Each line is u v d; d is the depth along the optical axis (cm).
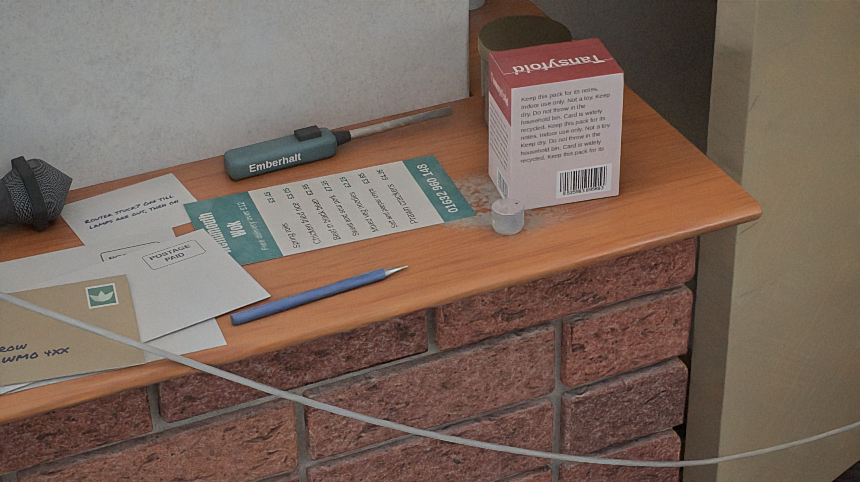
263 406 148.3
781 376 200.4
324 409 144.6
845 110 188.2
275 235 149.8
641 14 212.5
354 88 162.7
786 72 177.6
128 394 141.6
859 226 199.7
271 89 159.3
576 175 151.9
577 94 148.0
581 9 208.8
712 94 177.9
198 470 148.0
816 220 192.7
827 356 206.1
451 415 156.1
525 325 154.4
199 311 141.2
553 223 150.9
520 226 149.5
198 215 152.3
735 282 186.0
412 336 150.3
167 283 144.3
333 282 144.6
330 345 147.4
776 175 183.6
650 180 156.1
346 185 155.8
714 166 157.7
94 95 152.8
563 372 159.8
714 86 177.3
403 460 156.7
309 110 161.9
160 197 154.8
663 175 156.7
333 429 151.6
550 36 159.6
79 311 141.2
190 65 155.0
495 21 162.0
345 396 150.4
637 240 149.2
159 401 143.9
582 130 149.9
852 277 203.1
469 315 151.4
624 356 160.8
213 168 158.5
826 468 216.8
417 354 151.5
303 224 151.1
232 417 147.2
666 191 154.6
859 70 187.1
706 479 200.2
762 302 191.3
